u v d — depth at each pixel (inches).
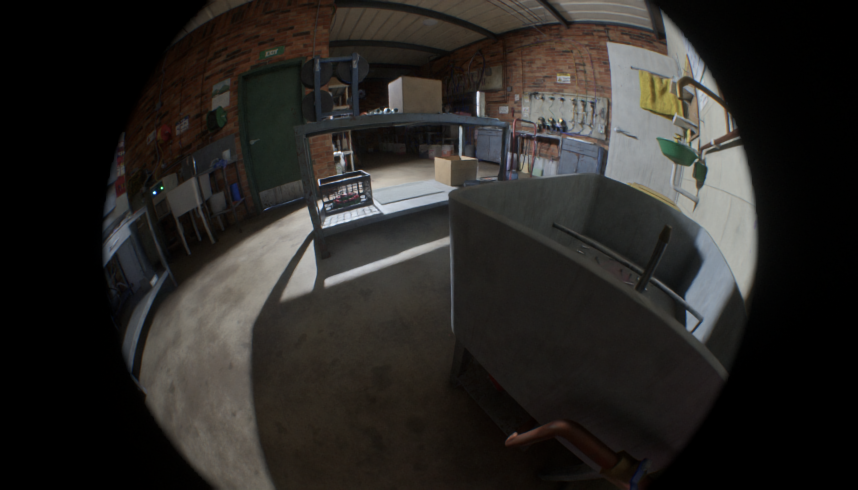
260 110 64.82
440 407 20.29
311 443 13.55
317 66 33.16
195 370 13.97
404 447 15.36
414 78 42.24
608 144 91.14
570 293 5.66
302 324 30.92
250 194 77.45
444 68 194.95
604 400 4.32
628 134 41.10
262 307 32.95
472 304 11.64
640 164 41.29
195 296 30.42
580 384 5.54
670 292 8.52
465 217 9.65
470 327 12.78
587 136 103.00
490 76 148.92
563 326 6.15
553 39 79.60
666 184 33.68
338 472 10.86
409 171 143.82
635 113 34.62
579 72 82.47
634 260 21.11
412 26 110.21
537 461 11.51
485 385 19.12
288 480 7.05
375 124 63.06
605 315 4.50
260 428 12.42
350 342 28.87
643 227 18.93
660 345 2.55
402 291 39.54
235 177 68.43
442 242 55.54
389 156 240.13
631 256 21.56
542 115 126.14
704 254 7.38
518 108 143.47
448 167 74.70
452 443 15.82
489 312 10.32
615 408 3.72
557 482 7.60
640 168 41.83
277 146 80.22
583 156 99.33
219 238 62.72
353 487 9.38
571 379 5.99
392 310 35.24
